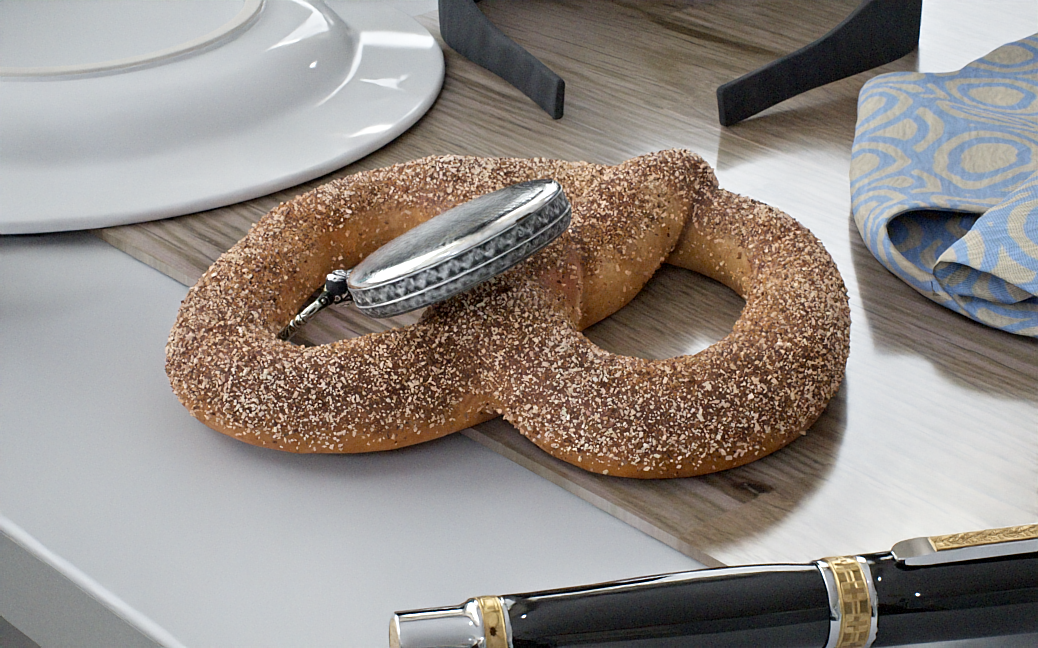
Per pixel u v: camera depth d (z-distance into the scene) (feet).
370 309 1.691
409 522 1.647
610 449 1.645
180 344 1.744
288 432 1.686
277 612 1.556
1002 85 2.252
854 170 2.049
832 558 1.477
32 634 1.674
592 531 1.631
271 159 2.120
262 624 1.545
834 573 1.460
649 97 2.271
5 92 2.140
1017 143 2.044
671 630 1.432
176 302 1.948
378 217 1.953
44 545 1.635
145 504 1.677
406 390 1.683
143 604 1.568
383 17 2.429
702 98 2.266
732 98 2.190
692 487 1.656
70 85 2.145
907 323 1.858
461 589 1.573
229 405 1.700
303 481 1.698
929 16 2.439
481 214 1.684
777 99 2.228
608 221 1.870
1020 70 2.284
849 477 1.662
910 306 1.883
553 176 1.966
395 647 1.425
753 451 1.663
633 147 2.170
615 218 1.874
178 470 1.716
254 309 1.768
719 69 2.329
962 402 1.749
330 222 1.925
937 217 1.998
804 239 1.848
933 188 1.985
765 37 2.400
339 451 1.697
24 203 2.063
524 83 2.262
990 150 2.037
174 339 1.760
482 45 2.300
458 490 1.682
